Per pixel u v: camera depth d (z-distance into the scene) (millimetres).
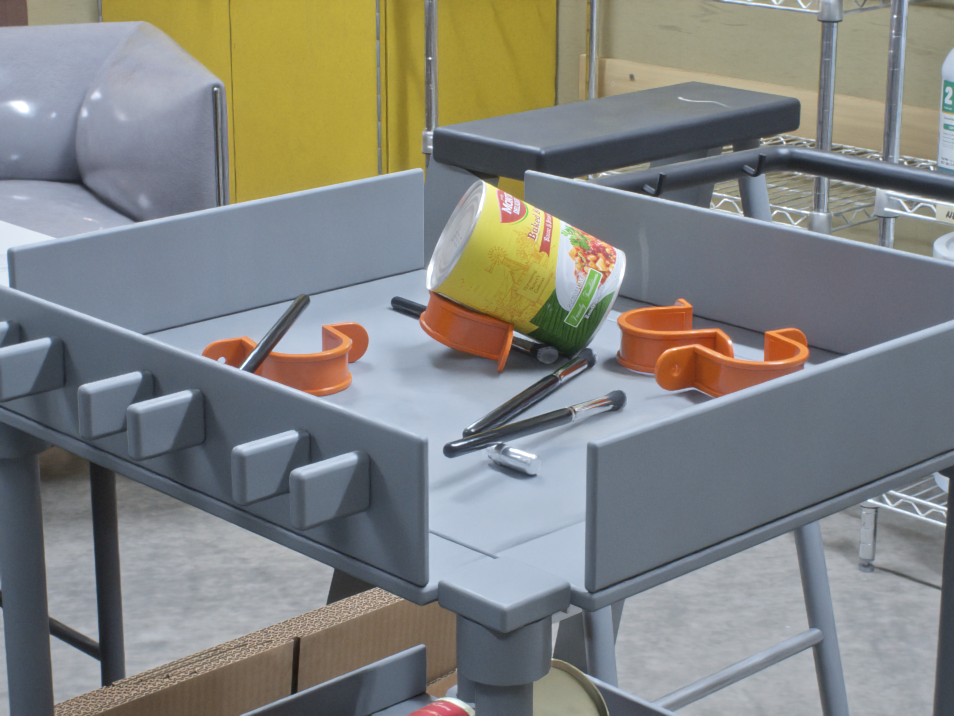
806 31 3794
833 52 3182
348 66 3993
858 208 3300
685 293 1446
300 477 983
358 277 1521
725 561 3368
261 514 1087
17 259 1322
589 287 1319
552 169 1944
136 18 4458
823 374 1088
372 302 1479
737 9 3897
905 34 3081
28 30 3874
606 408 1239
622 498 998
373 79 3949
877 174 1706
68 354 1191
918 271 1303
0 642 3081
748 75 3910
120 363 1154
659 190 1641
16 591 1330
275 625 1776
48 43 3853
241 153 4290
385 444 1002
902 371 1137
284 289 1476
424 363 1344
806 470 1095
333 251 1499
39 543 1330
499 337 1337
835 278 1350
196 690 1690
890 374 1129
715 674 2158
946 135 3108
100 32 3906
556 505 1109
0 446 1293
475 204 1329
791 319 1383
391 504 1008
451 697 1657
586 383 1305
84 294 1362
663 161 2290
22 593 1331
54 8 4534
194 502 1129
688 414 1019
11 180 3722
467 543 1059
